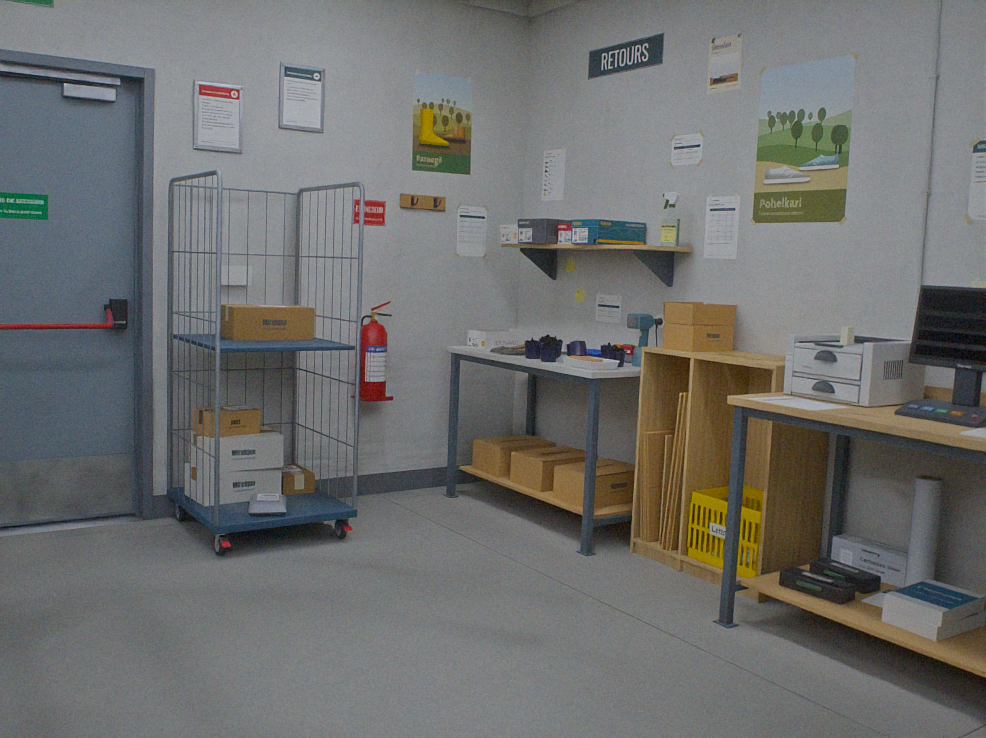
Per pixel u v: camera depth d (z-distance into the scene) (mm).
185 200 4421
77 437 4636
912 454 3742
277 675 3057
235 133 4806
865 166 3879
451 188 5572
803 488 3992
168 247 4648
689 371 4623
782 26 4200
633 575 4218
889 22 3761
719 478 4366
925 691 3104
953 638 3111
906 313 3747
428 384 5636
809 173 4108
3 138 4299
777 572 3762
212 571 4038
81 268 4558
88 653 3149
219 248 4026
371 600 3778
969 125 3502
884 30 3781
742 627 3636
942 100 3587
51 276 4485
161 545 4363
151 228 4625
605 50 5185
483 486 5804
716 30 4523
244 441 4547
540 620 3637
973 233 3505
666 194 4662
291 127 4966
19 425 4479
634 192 5036
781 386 3833
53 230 4467
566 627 3576
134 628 3382
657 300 4917
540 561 4370
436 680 3074
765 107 4295
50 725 2652
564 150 5514
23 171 4363
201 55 4674
